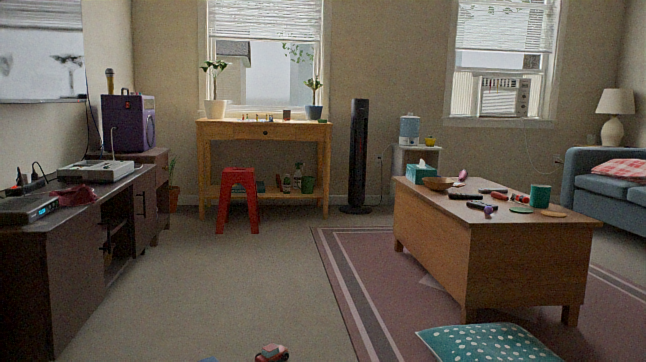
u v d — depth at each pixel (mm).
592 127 4233
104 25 2940
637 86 3933
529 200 2069
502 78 3972
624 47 4077
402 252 2768
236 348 1663
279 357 1581
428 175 2482
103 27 2922
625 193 2954
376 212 3778
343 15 3759
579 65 4109
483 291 1798
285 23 3743
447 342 1559
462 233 1820
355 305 2029
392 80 3907
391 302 2071
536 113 4241
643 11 3875
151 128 2894
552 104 4123
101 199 1705
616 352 1702
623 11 4076
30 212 1328
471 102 4133
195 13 3606
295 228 3237
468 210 1915
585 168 3436
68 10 2080
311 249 2792
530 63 7298
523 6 4040
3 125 1804
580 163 3428
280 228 3226
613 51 4129
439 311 1995
